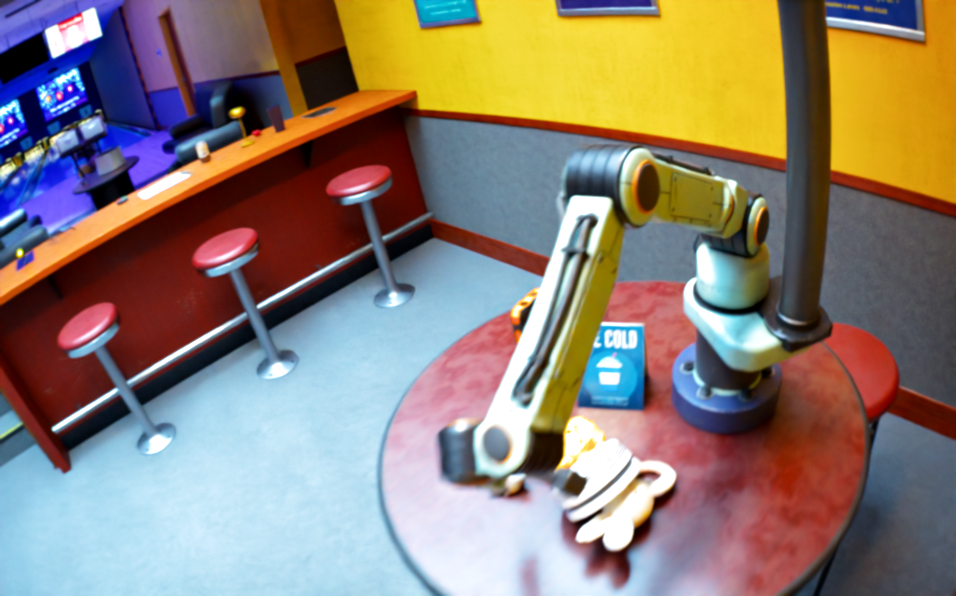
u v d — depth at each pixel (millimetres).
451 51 2897
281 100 4984
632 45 2052
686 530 633
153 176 6845
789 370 810
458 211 3618
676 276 2479
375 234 3204
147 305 2882
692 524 637
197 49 6409
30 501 2375
